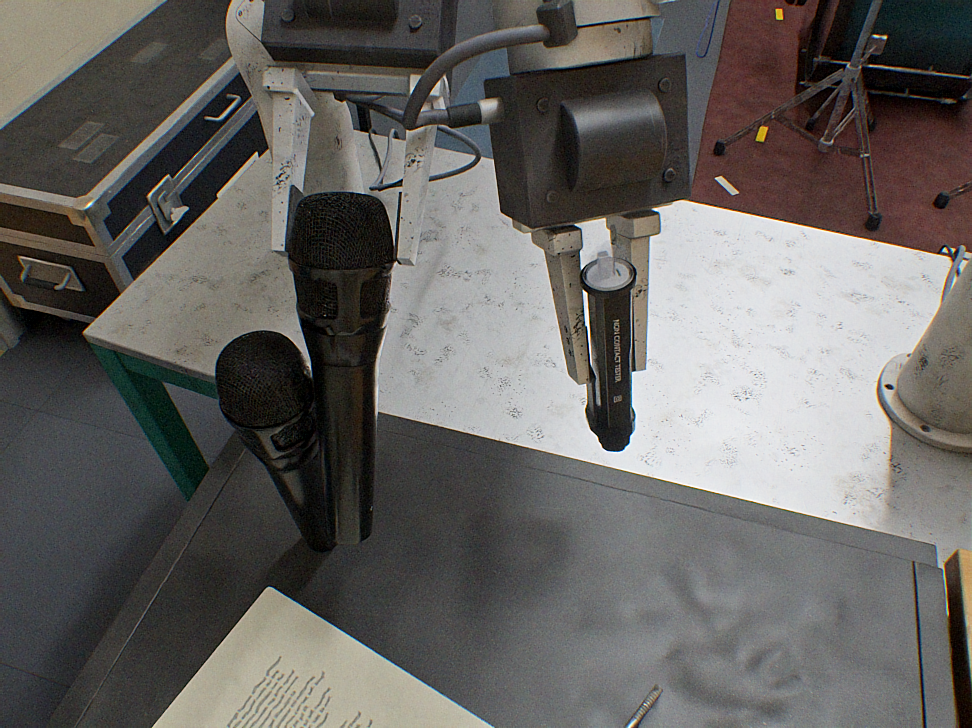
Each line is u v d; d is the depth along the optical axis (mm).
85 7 1874
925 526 678
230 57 1820
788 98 2522
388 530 514
